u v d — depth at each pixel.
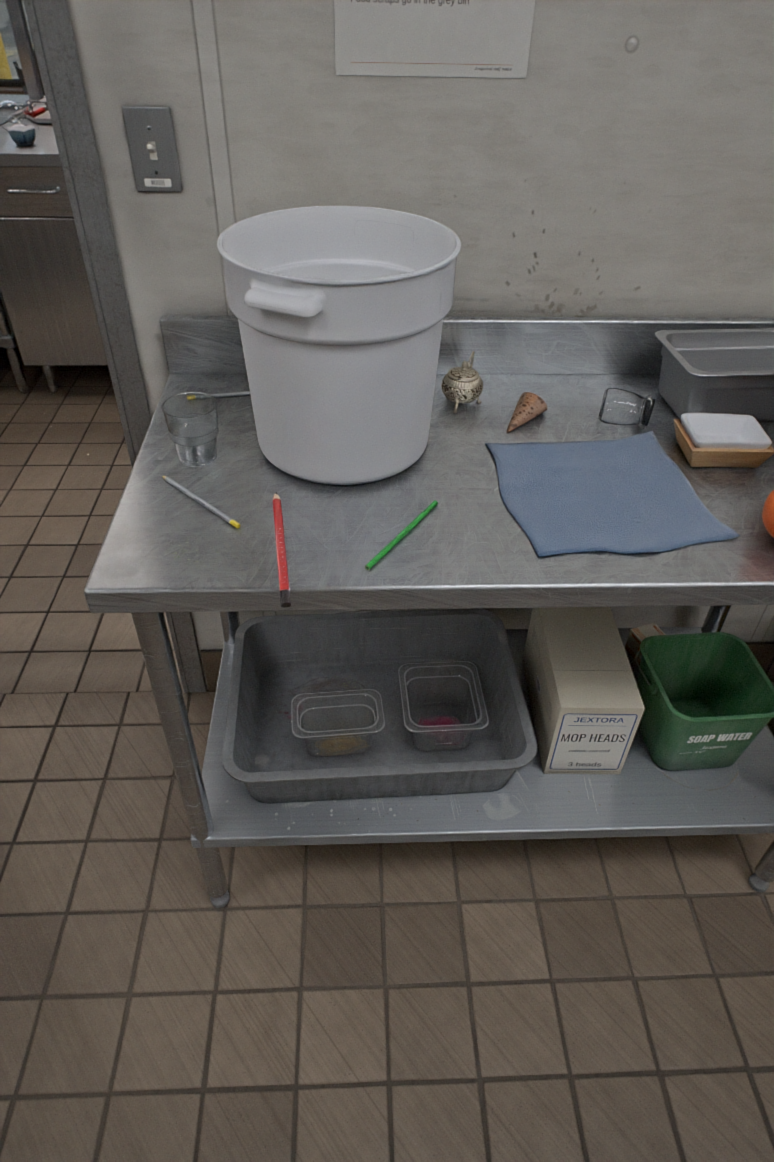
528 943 1.484
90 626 2.131
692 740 1.402
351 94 1.118
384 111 1.133
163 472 1.113
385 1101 1.279
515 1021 1.378
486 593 0.939
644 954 1.473
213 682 1.931
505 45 1.085
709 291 1.330
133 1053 1.327
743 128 1.167
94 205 1.195
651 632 1.692
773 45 1.098
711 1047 1.351
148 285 1.286
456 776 1.377
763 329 1.310
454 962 1.455
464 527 1.024
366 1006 1.391
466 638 1.668
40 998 1.393
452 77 1.109
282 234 1.099
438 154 1.174
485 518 1.041
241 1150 1.225
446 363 1.365
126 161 1.163
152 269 1.269
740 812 1.418
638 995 1.417
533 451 1.169
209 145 1.154
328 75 1.101
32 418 3.018
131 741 1.833
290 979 1.425
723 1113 1.275
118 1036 1.346
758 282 1.323
